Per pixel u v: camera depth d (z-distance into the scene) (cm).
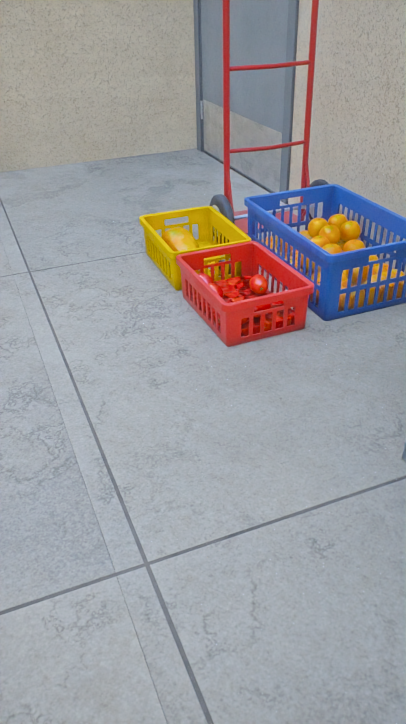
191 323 193.4
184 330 189.8
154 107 356.1
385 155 215.2
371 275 189.3
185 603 108.6
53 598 110.0
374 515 124.9
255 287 196.8
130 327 192.0
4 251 245.9
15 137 336.0
